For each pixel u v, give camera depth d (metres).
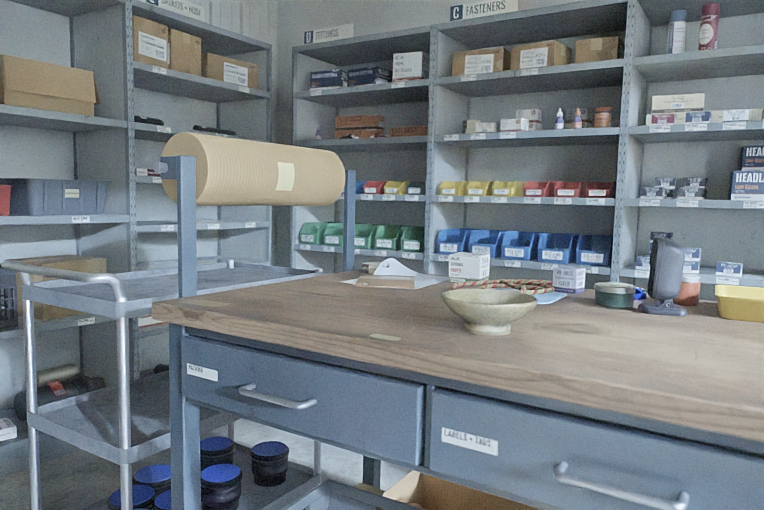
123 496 1.393
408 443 0.896
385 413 0.915
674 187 2.667
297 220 3.541
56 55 2.791
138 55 2.732
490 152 3.266
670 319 1.126
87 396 1.760
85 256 2.755
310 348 0.975
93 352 2.940
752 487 0.655
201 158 1.292
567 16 2.648
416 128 3.292
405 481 1.592
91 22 2.744
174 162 1.268
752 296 1.266
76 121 2.448
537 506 0.808
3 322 2.308
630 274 2.508
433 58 2.924
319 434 0.991
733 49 2.249
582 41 2.633
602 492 0.707
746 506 0.660
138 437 1.502
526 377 0.777
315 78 3.409
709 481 0.678
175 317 1.156
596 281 3.011
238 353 1.082
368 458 1.845
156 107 3.269
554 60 2.654
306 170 1.563
